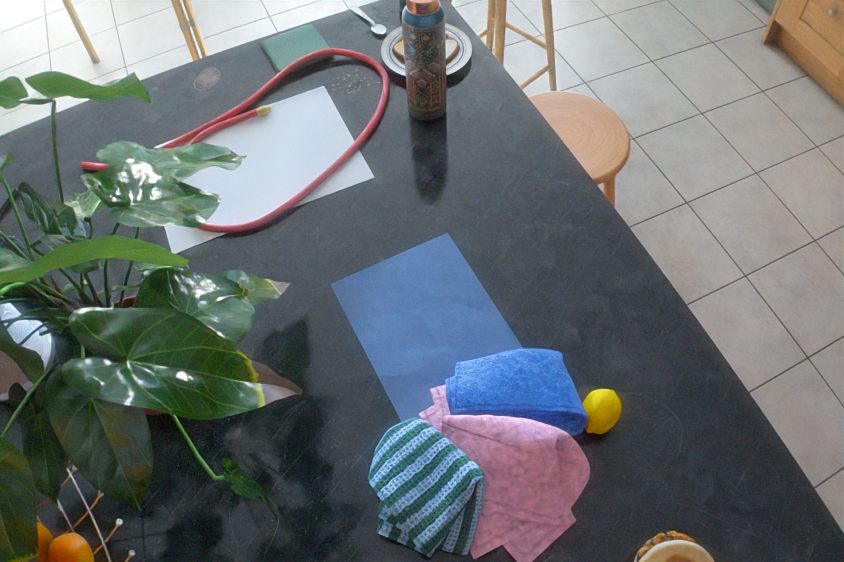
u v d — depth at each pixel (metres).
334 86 1.313
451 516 0.832
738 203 2.278
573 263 1.081
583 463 0.873
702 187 2.318
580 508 0.877
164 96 1.319
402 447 0.889
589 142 1.586
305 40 1.378
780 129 2.466
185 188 0.751
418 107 1.223
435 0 1.045
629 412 0.946
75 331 0.556
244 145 1.235
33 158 1.245
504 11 1.996
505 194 1.158
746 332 2.014
